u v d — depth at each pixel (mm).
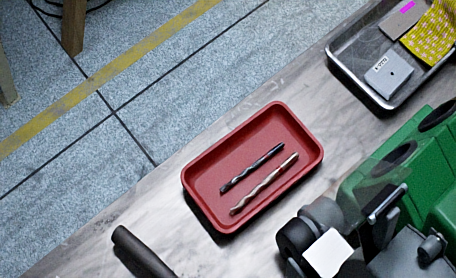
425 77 974
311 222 836
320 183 915
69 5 2118
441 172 774
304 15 2290
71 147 2046
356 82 972
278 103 956
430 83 995
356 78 973
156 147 2044
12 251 1882
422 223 757
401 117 966
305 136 937
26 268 1857
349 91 988
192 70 2181
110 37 2252
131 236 855
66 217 1933
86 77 2172
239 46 2227
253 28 2263
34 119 2096
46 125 2085
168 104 2119
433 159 772
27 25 2285
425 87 991
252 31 2257
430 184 767
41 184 1986
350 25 1022
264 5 2313
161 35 2251
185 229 885
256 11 2300
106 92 2143
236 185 913
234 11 2300
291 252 833
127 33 2259
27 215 1937
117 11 2307
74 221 1927
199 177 919
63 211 1943
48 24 2285
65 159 2026
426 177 766
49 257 866
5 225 1921
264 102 980
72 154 2035
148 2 2325
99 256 867
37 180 1992
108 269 858
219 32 2256
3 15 2310
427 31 1033
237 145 942
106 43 2239
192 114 2100
